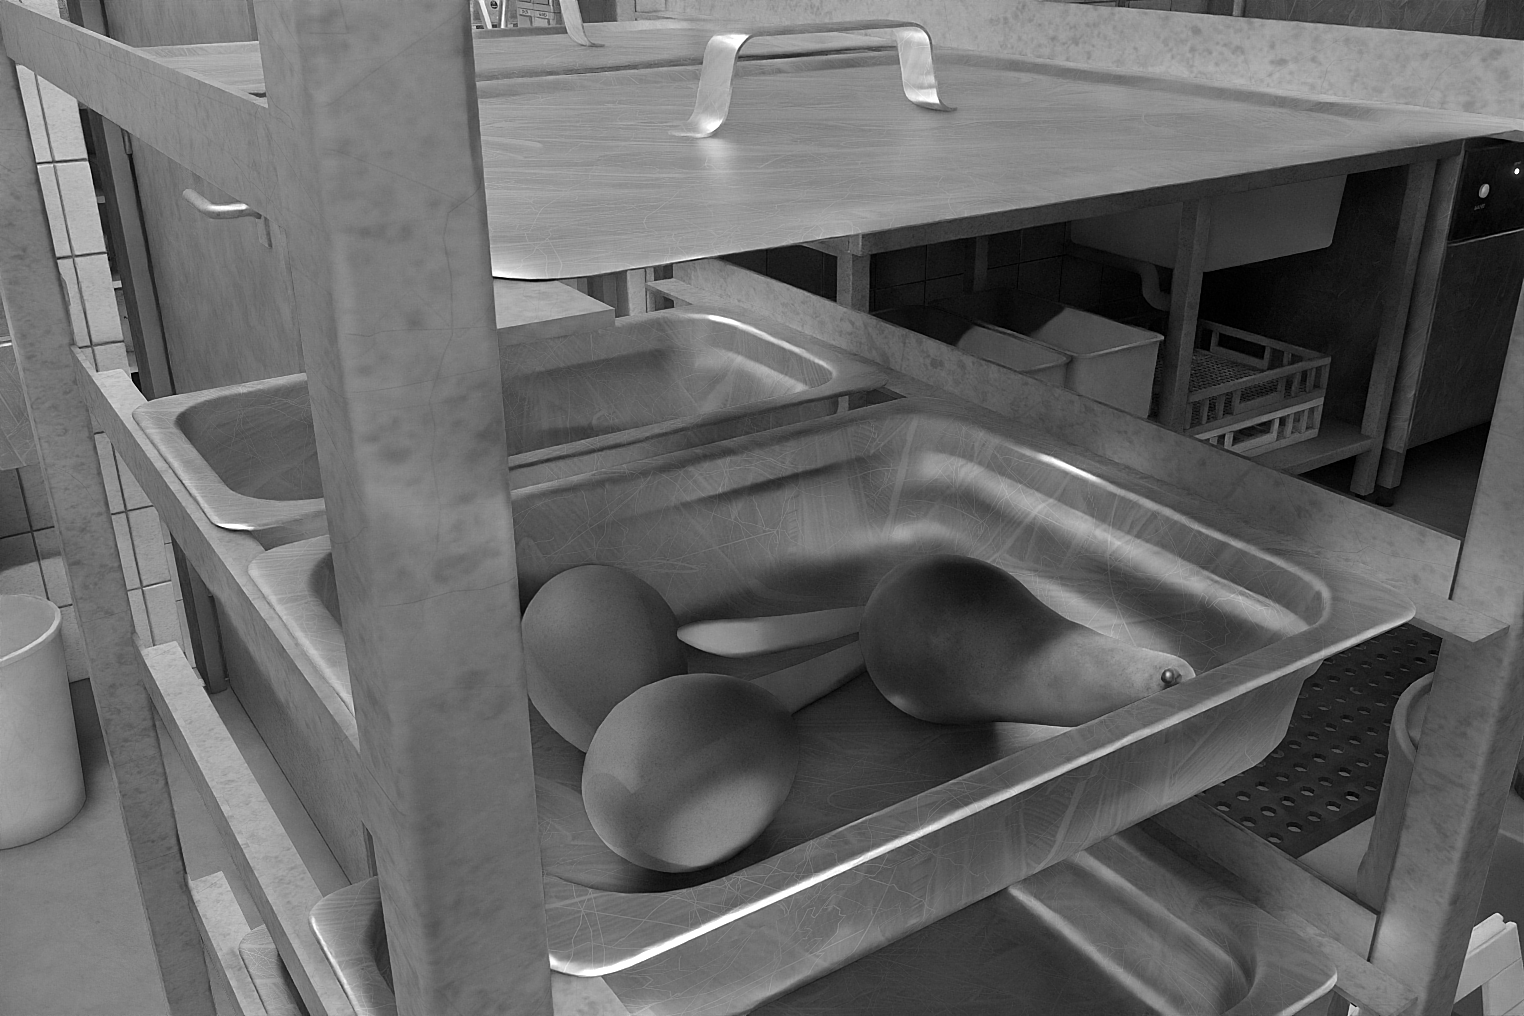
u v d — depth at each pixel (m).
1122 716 0.402
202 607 2.568
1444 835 0.496
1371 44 0.451
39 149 2.169
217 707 2.594
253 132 0.299
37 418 0.671
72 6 2.188
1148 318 3.566
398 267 0.202
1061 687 0.456
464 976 0.255
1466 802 0.486
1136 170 0.333
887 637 0.489
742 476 0.602
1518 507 0.446
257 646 0.435
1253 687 0.419
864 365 0.702
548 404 0.754
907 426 0.637
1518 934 1.276
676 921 0.322
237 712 2.578
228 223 1.797
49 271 0.652
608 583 0.488
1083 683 0.451
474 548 0.226
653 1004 0.353
